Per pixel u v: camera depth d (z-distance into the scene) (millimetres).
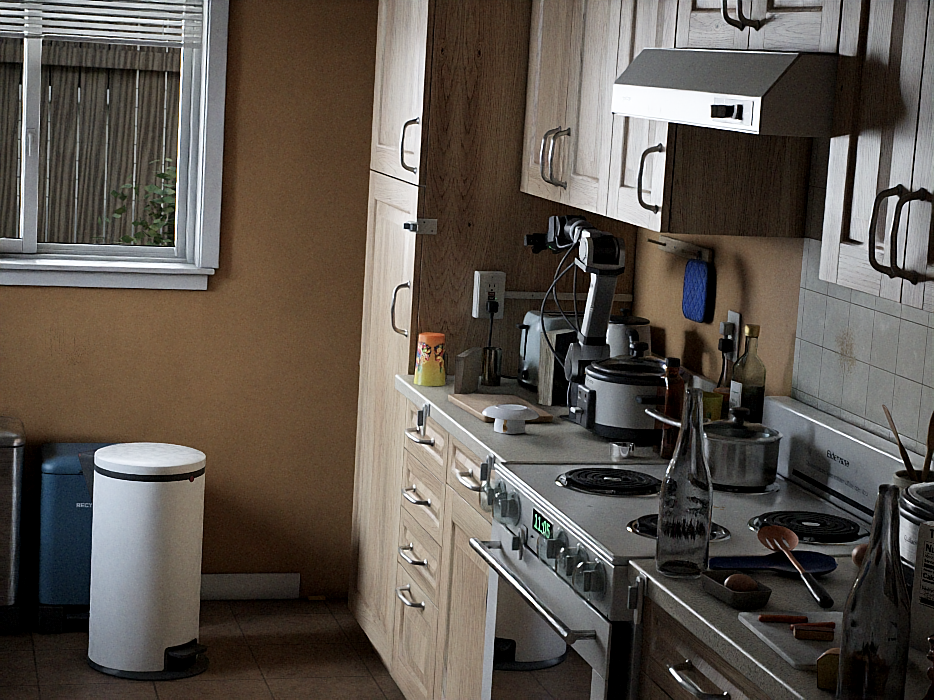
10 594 5640
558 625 3413
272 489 6123
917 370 3639
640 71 3872
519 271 5083
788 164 4096
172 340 5966
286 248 6010
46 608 5674
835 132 3258
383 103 5396
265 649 5662
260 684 5352
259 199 5964
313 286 6052
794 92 3253
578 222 4583
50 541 5645
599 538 3445
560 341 4712
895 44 3067
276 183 5970
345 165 6016
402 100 5171
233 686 5323
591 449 4218
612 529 3517
